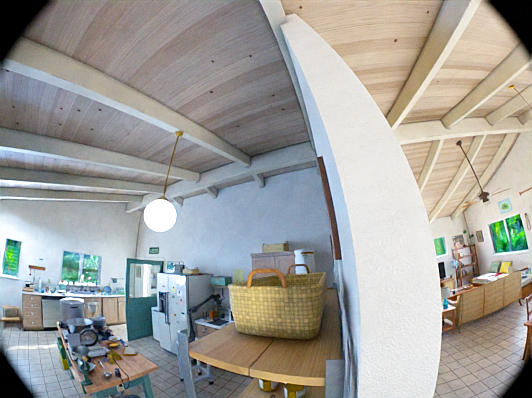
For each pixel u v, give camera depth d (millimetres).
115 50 546
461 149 2162
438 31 461
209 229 3657
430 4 322
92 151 1384
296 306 353
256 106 1580
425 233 172
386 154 224
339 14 593
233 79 1146
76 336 756
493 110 1161
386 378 126
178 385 1444
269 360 253
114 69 673
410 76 1048
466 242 3654
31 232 1738
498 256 2261
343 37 773
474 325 1391
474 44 420
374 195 215
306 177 3160
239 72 1079
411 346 131
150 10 410
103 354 840
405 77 1094
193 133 1612
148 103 1068
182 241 3882
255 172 2934
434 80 1029
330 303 641
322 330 377
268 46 862
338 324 400
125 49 575
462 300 1647
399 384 114
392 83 1218
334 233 566
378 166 224
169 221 1136
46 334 1161
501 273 1937
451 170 2664
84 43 381
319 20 653
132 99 919
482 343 901
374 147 234
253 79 1183
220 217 3638
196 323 2418
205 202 3956
